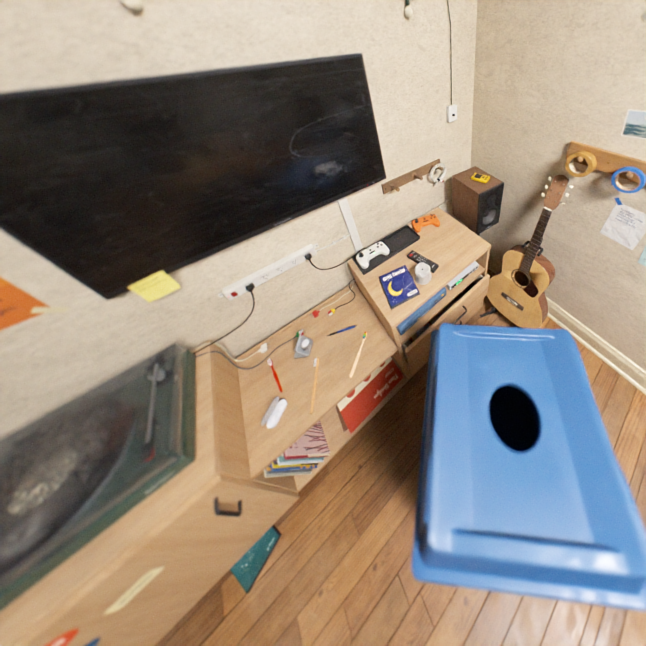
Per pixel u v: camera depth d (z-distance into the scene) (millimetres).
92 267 615
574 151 1076
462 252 1231
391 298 1024
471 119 1493
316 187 921
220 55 672
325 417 1172
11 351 641
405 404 1290
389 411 1269
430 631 806
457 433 612
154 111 577
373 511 1010
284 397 929
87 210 572
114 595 576
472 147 1598
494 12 1121
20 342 645
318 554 932
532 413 1164
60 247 567
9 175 486
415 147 1284
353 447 1165
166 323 852
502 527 503
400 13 949
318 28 794
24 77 500
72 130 513
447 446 587
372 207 1257
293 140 802
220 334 998
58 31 504
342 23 833
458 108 1378
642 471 1069
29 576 496
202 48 645
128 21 554
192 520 643
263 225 850
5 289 592
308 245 1091
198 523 663
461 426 625
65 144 514
